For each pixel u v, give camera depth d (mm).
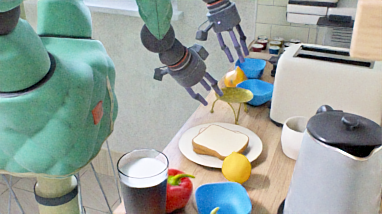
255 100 1196
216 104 1234
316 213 683
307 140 679
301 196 700
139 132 2232
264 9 1702
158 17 849
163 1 831
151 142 2230
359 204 659
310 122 691
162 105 2101
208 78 1024
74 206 1269
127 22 1973
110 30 2027
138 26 1960
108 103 1143
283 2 1663
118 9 1892
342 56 1046
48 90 923
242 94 1151
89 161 1080
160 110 2119
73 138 989
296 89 1040
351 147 754
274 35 1731
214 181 905
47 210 1234
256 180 909
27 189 2324
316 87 1016
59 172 1021
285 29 1705
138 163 742
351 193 649
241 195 821
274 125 1123
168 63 945
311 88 1022
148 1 824
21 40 878
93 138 1067
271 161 973
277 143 1042
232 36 1124
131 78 2101
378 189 672
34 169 1017
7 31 844
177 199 780
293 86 1041
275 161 973
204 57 1018
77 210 1289
